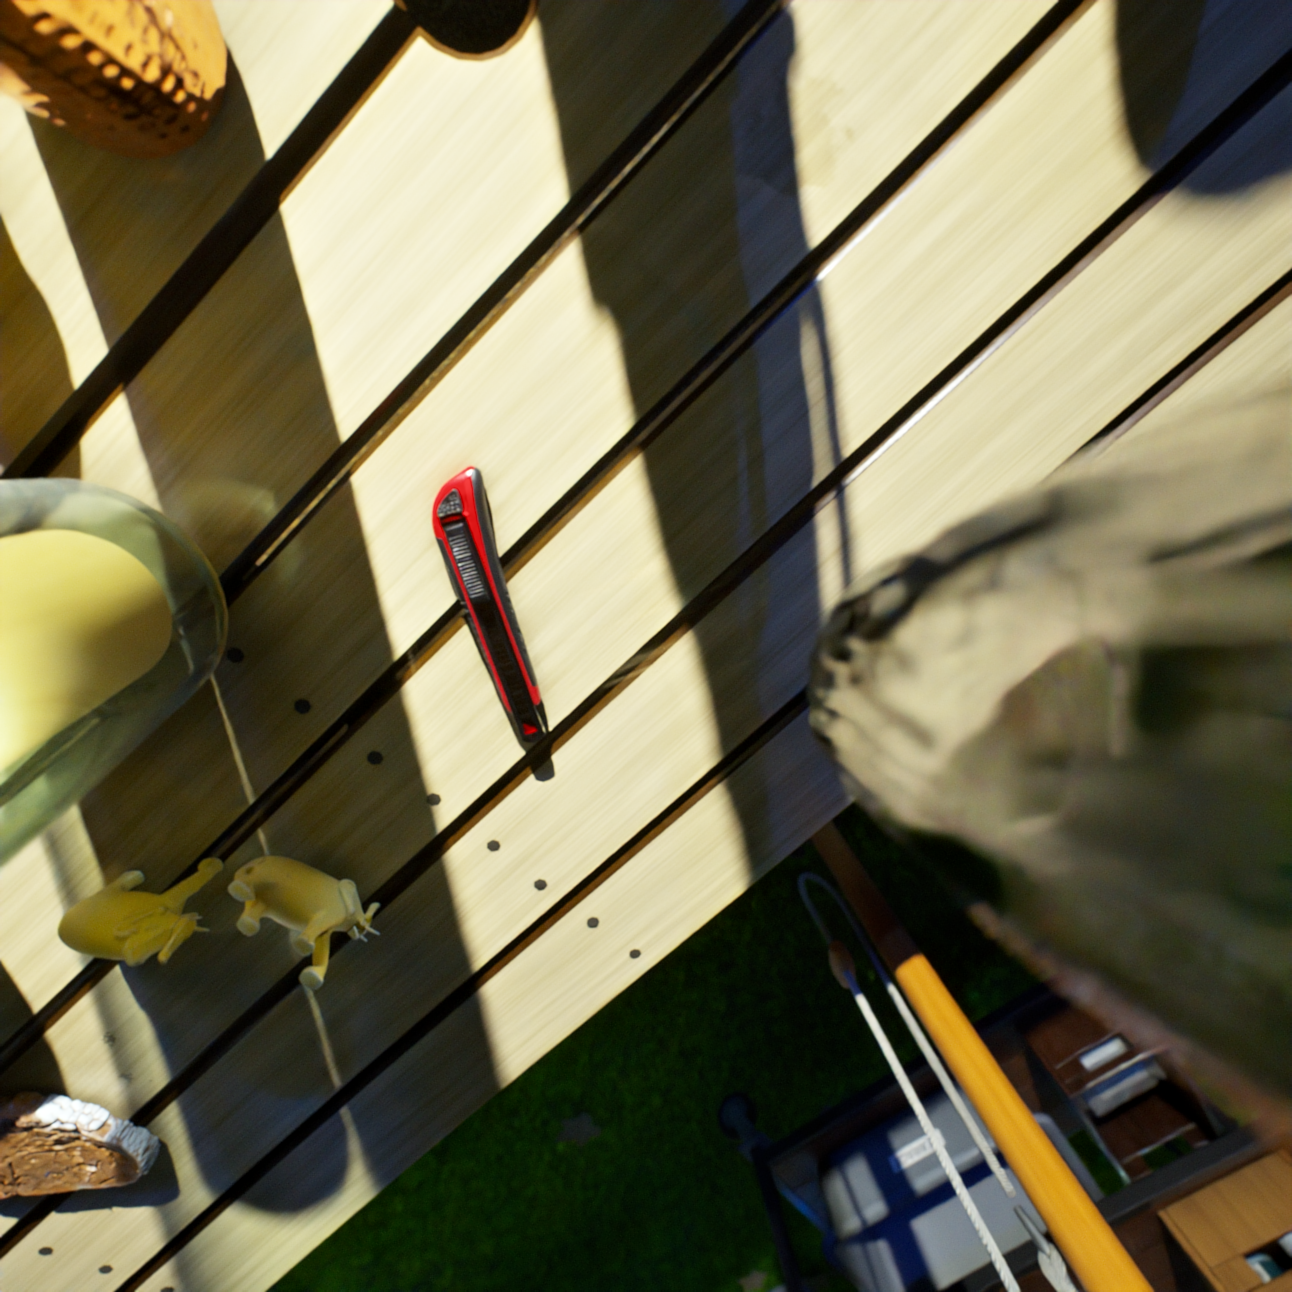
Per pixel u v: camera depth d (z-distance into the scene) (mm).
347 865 371
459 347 952
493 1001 420
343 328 279
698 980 1466
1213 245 317
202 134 243
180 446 286
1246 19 286
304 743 342
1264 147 305
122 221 257
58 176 250
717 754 378
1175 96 292
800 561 344
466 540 300
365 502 305
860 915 751
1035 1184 488
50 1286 450
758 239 289
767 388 311
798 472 327
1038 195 298
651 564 334
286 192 262
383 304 278
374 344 282
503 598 317
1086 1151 1897
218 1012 394
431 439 299
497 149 264
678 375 304
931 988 635
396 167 262
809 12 263
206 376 278
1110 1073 1238
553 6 252
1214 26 286
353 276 273
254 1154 437
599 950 418
